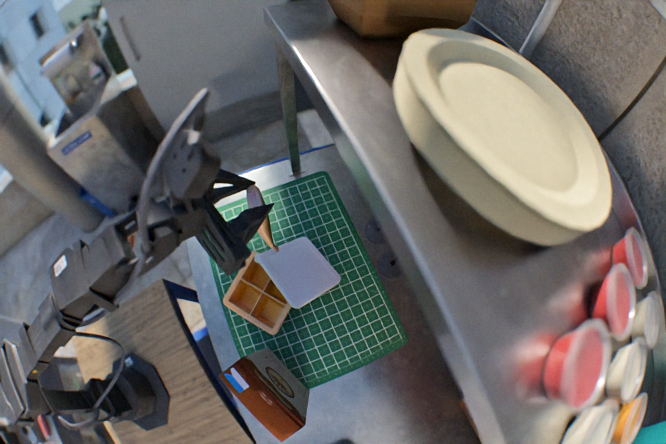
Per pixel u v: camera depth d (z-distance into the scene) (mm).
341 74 204
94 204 1202
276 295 514
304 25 249
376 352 480
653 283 114
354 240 589
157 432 329
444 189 158
